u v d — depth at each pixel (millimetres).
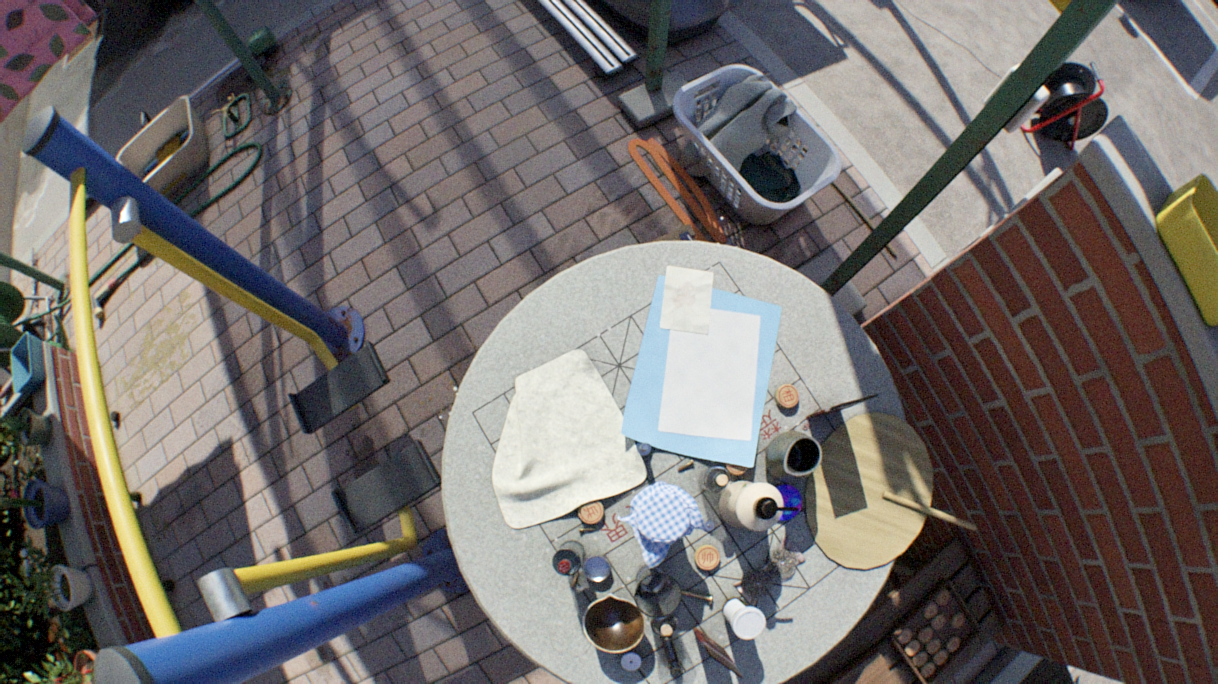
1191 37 2406
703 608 788
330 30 2000
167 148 1776
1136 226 396
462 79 1893
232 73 1961
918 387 1011
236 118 1842
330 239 1722
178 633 386
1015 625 979
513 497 822
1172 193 381
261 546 1453
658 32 1509
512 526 817
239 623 482
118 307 1658
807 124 1565
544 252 1708
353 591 791
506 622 779
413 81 1896
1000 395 774
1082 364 567
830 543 809
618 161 1794
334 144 1825
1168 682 496
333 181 1782
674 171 1786
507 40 1946
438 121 1841
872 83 1923
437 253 1707
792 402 859
